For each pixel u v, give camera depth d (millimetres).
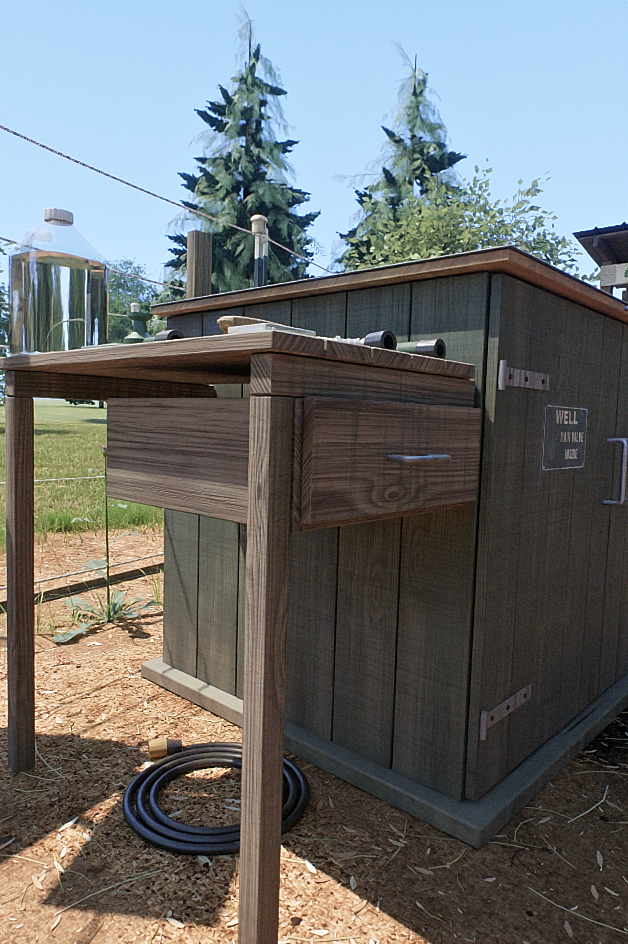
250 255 26763
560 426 1231
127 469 989
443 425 949
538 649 1240
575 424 1287
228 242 24691
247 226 26247
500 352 1032
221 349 752
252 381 733
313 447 743
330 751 1259
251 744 758
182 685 1561
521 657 1183
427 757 1142
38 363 1067
